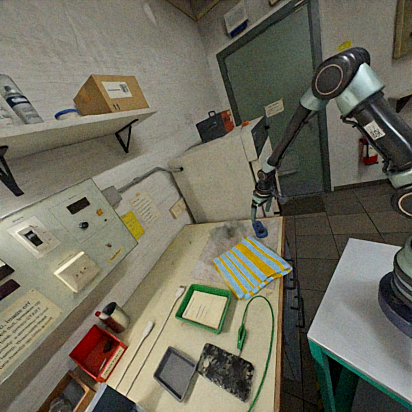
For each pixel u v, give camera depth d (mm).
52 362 569
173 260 929
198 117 1671
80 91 655
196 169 1052
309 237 1783
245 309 540
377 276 459
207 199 1149
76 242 526
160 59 1273
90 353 632
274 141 2250
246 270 666
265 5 1635
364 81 261
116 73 927
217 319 544
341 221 1794
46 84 652
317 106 329
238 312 548
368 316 397
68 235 511
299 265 1554
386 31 1442
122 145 896
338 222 1799
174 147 1283
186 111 1495
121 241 651
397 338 350
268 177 556
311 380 934
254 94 2057
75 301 505
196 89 1710
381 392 630
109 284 757
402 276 324
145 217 966
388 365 326
